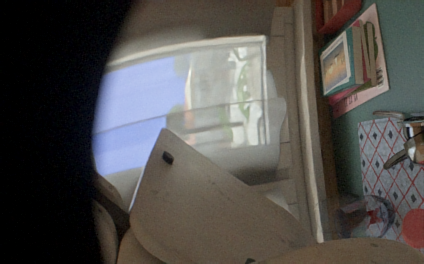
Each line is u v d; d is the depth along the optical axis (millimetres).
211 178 79
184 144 85
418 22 472
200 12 496
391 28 537
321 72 709
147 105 430
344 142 759
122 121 380
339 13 612
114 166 367
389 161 563
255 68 653
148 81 459
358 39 574
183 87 495
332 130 812
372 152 646
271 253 62
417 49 487
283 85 694
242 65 638
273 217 98
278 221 98
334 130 801
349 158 747
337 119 778
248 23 604
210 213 54
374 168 647
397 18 517
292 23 724
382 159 617
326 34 781
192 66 547
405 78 526
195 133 506
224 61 606
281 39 683
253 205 91
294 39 728
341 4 682
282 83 692
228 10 544
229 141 572
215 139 548
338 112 760
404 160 520
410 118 470
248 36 626
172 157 57
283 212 120
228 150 573
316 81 811
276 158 657
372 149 644
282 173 718
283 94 695
